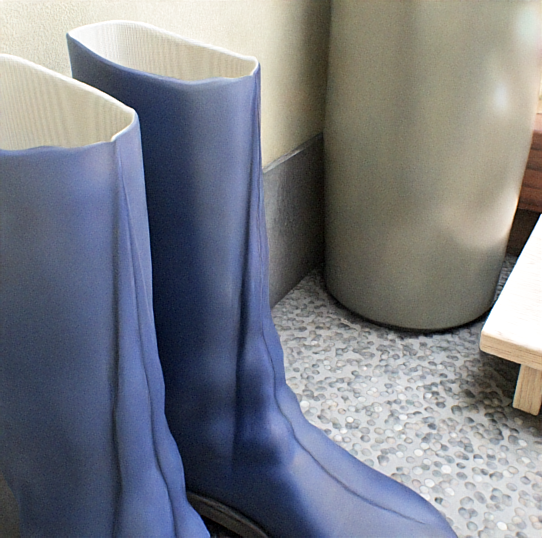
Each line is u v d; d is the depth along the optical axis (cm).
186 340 43.3
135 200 29.0
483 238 69.4
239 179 38.3
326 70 72.8
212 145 36.3
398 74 61.6
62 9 42.9
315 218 85.3
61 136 34.0
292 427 47.5
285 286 82.0
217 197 37.9
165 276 41.0
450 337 74.4
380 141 65.2
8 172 25.1
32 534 37.7
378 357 71.1
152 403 32.8
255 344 43.7
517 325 60.2
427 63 60.1
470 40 58.8
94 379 30.2
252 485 47.7
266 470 46.6
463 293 72.2
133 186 28.6
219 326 42.4
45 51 42.5
